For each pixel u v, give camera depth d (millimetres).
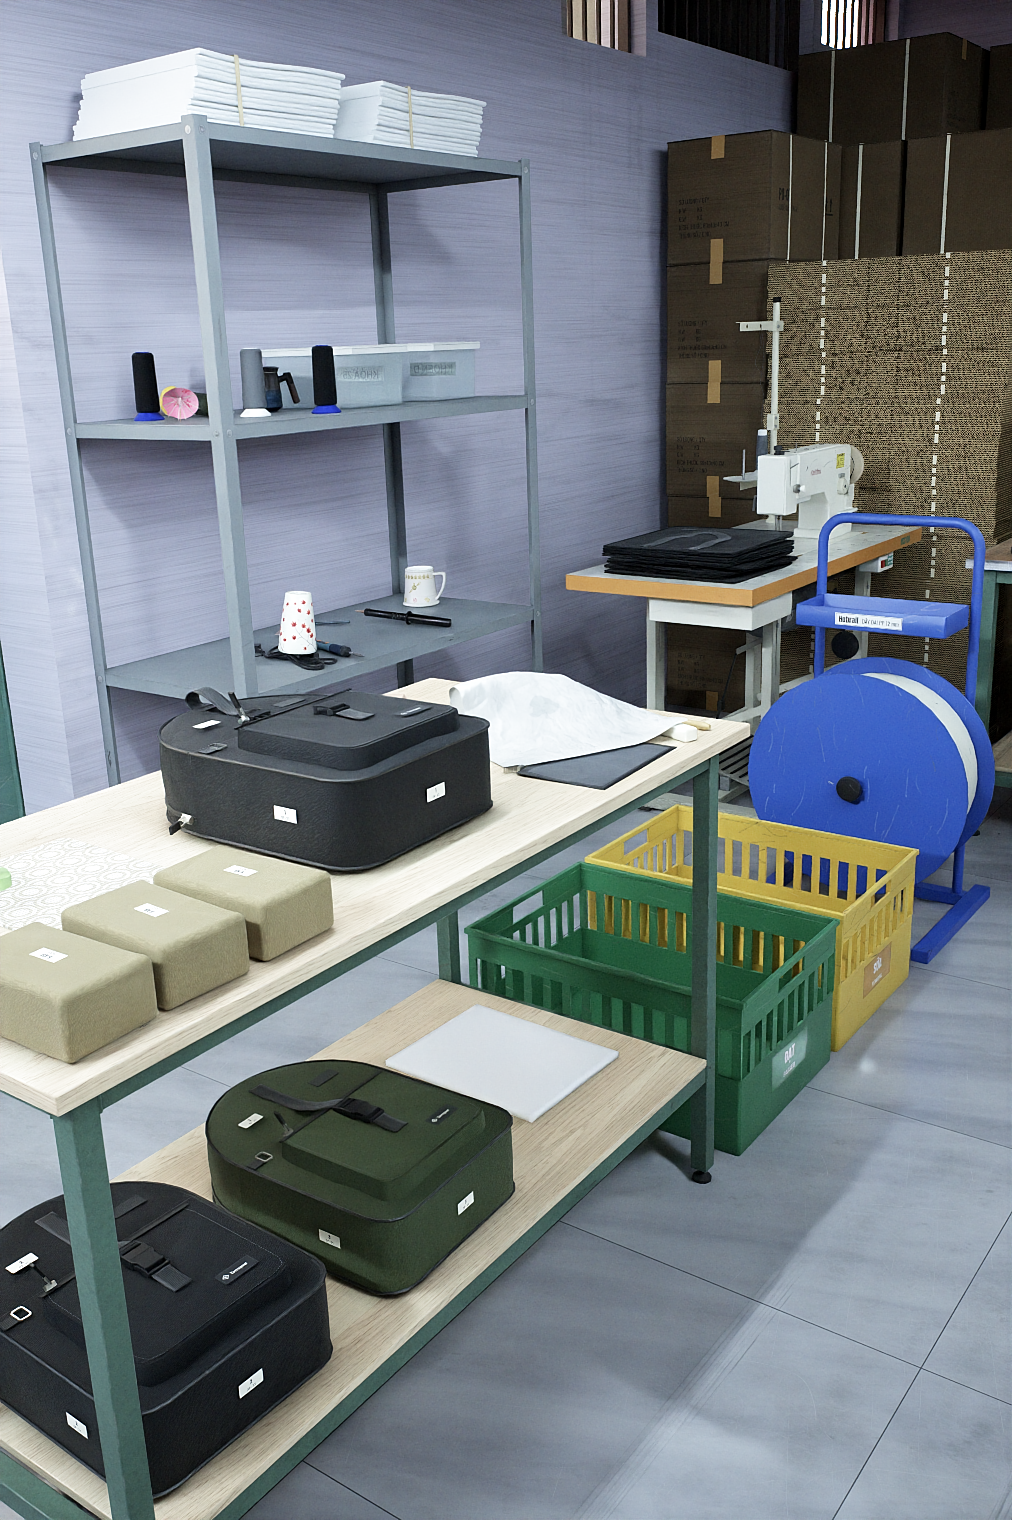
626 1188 2306
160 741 1702
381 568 3918
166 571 3286
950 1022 2811
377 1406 1854
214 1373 1443
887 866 2974
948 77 5118
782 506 3867
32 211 2859
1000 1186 2274
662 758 1946
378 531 3885
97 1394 1283
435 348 3350
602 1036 2321
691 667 5174
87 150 2736
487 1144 1819
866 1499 1679
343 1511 1690
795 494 3911
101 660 3132
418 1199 1708
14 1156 2464
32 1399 1493
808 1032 2565
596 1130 2049
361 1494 1714
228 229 3288
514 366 4291
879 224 4959
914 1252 2121
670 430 4974
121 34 2970
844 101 5323
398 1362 1643
